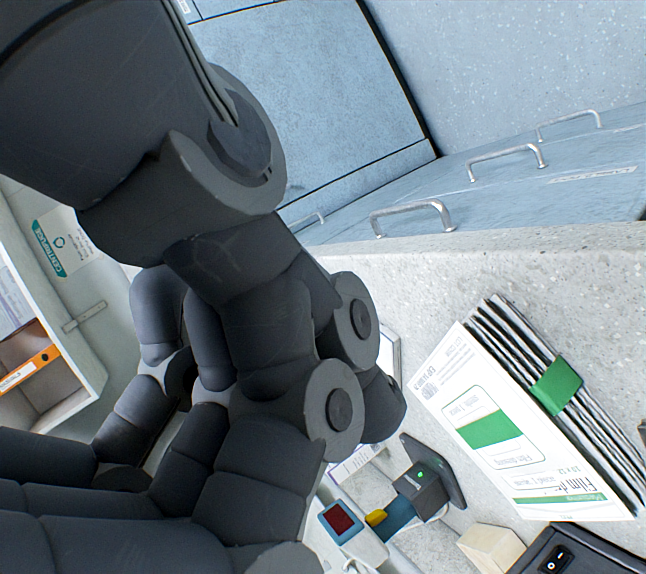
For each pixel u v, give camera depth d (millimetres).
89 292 1263
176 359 70
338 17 991
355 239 530
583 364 178
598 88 696
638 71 588
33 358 968
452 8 877
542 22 704
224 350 62
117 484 58
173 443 59
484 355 196
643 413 153
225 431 58
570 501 188
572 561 221
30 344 1175
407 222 474
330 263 403
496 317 203
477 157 497
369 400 67
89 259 1252
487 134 1072
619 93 658
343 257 369
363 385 66
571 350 182
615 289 140
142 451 62
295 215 999
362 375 65
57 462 51
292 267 51
